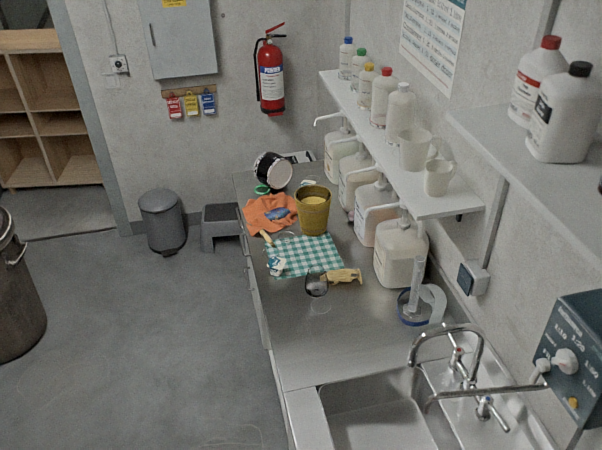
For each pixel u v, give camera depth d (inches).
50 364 108.87
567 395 42.52
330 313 71.23
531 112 40.22
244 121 129.41
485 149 39.04
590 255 29.91
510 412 59.10
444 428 59.78
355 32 93.24
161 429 96.71
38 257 135.48
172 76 114.35
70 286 126.80
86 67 113.34
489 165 56.54
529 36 46.80
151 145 127.59
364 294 73.89
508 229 54.89
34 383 105.33
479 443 56.31
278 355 65.91
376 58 84.97
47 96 148.32
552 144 36.18
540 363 44.36
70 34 108.51
